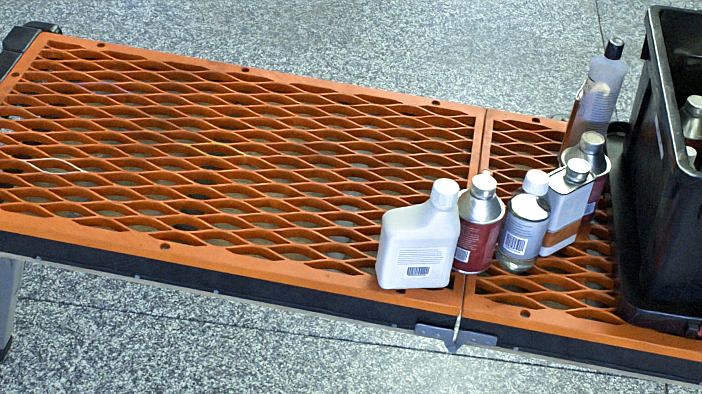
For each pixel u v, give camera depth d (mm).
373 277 1226
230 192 1341
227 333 2149
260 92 1507
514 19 3229
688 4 3402
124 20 3029
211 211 1299
